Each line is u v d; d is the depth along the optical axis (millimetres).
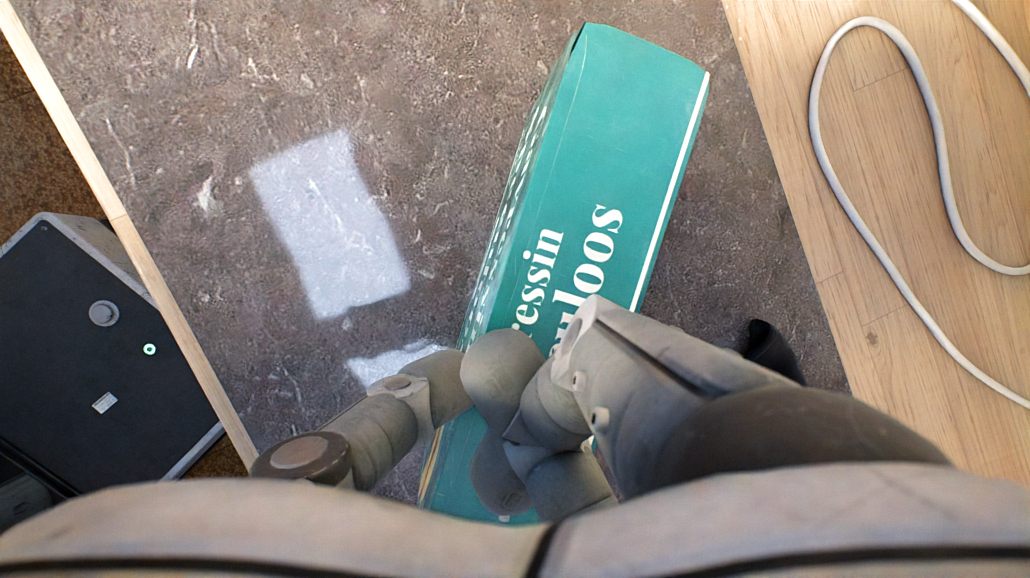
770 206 286
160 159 234
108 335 823
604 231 158
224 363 246
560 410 84
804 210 291
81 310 813
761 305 290
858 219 292
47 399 817
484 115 256
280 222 244
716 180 279
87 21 224
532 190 153
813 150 289
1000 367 323
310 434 94
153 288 240
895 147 297
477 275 262
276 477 80
